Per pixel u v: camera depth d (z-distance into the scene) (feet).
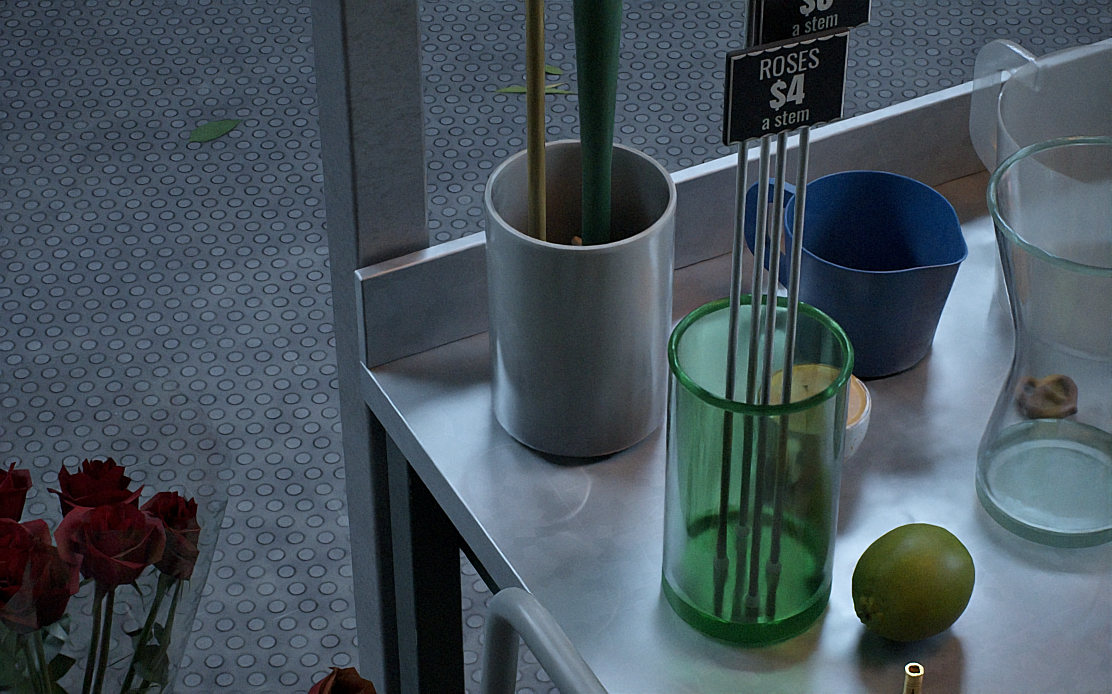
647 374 4.764
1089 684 4.386
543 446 4.828
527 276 4.585
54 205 10.394
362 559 5.585
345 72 4.702
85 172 10.580
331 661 8.345
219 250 10.143
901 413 4.961
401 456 5.145
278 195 10.442
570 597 4.562
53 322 9.780
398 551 5.369
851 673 4.410
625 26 11.472
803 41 3.746
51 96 11.040
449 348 5.129
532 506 4.754
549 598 4.560
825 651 4.452
